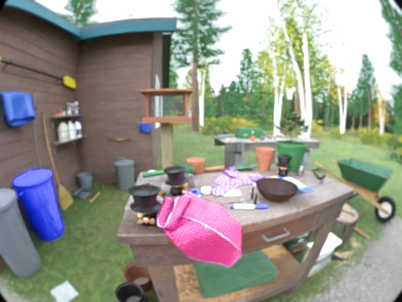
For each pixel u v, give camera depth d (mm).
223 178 823
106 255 1133
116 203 2088
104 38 2230
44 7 713
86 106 2443
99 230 1460
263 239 518
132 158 2810
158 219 415
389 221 1052
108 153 2700
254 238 506
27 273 527
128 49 2390
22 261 529
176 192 619
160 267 461
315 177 788
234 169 915
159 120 1097
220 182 772
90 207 1884
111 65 2390
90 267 945
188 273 860
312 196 578
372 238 961
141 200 404
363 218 1352
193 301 649
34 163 1348
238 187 719
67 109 2038
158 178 822
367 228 1148
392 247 657
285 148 877
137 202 410
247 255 932
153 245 436
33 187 952
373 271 577
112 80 2457
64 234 1243
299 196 593
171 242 412
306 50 4896
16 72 849
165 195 628
